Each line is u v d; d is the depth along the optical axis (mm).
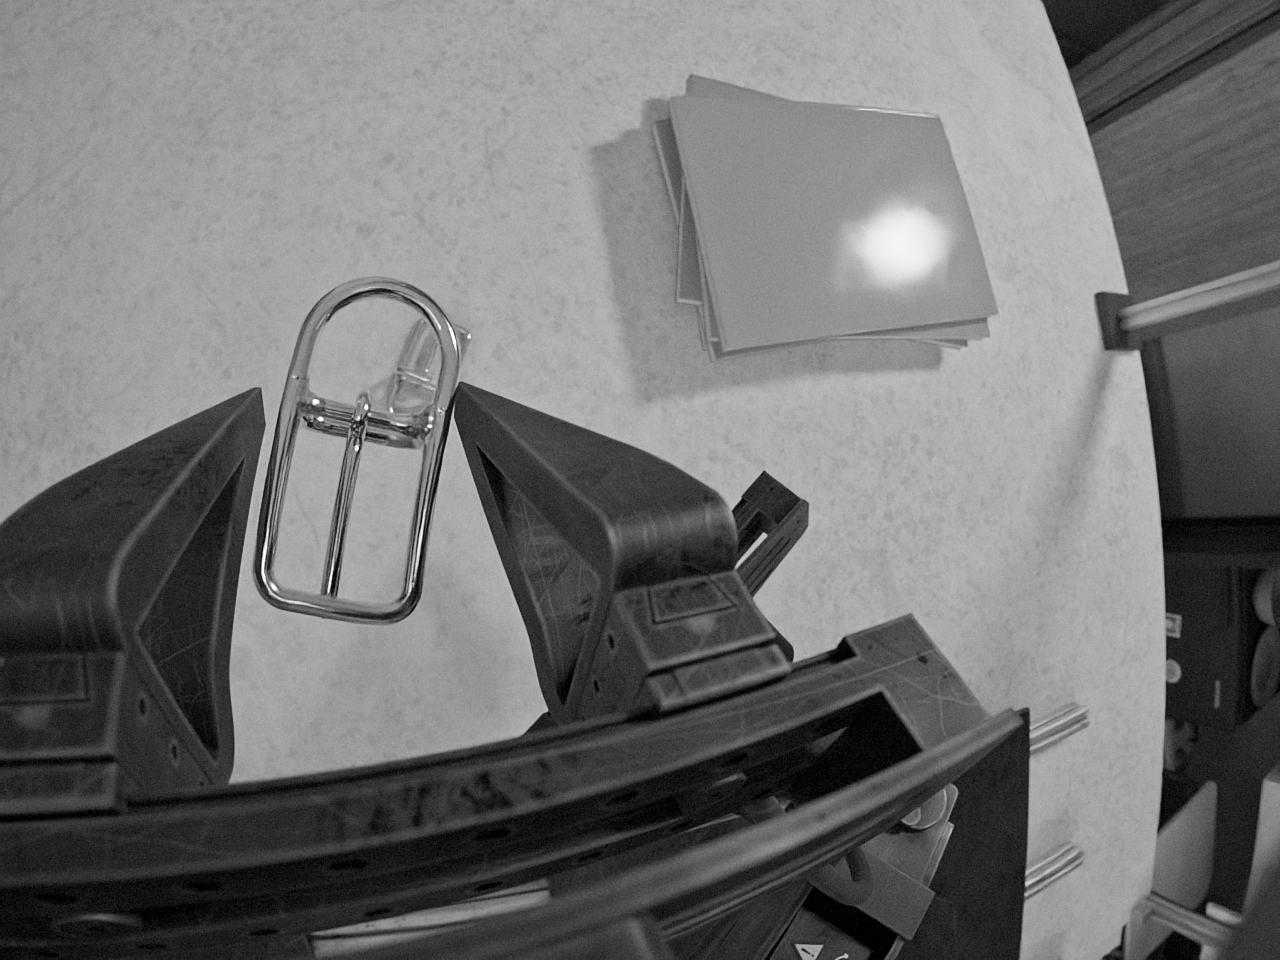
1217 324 1561
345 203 333
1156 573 544
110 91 281
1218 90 792
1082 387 526
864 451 433
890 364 450
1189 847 1092
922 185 425
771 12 458
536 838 71
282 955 242
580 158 387
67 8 267
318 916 54
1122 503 531
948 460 458
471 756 59
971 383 476
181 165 298
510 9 382
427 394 340
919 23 518
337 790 51
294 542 305
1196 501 1670
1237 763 1457
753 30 449
